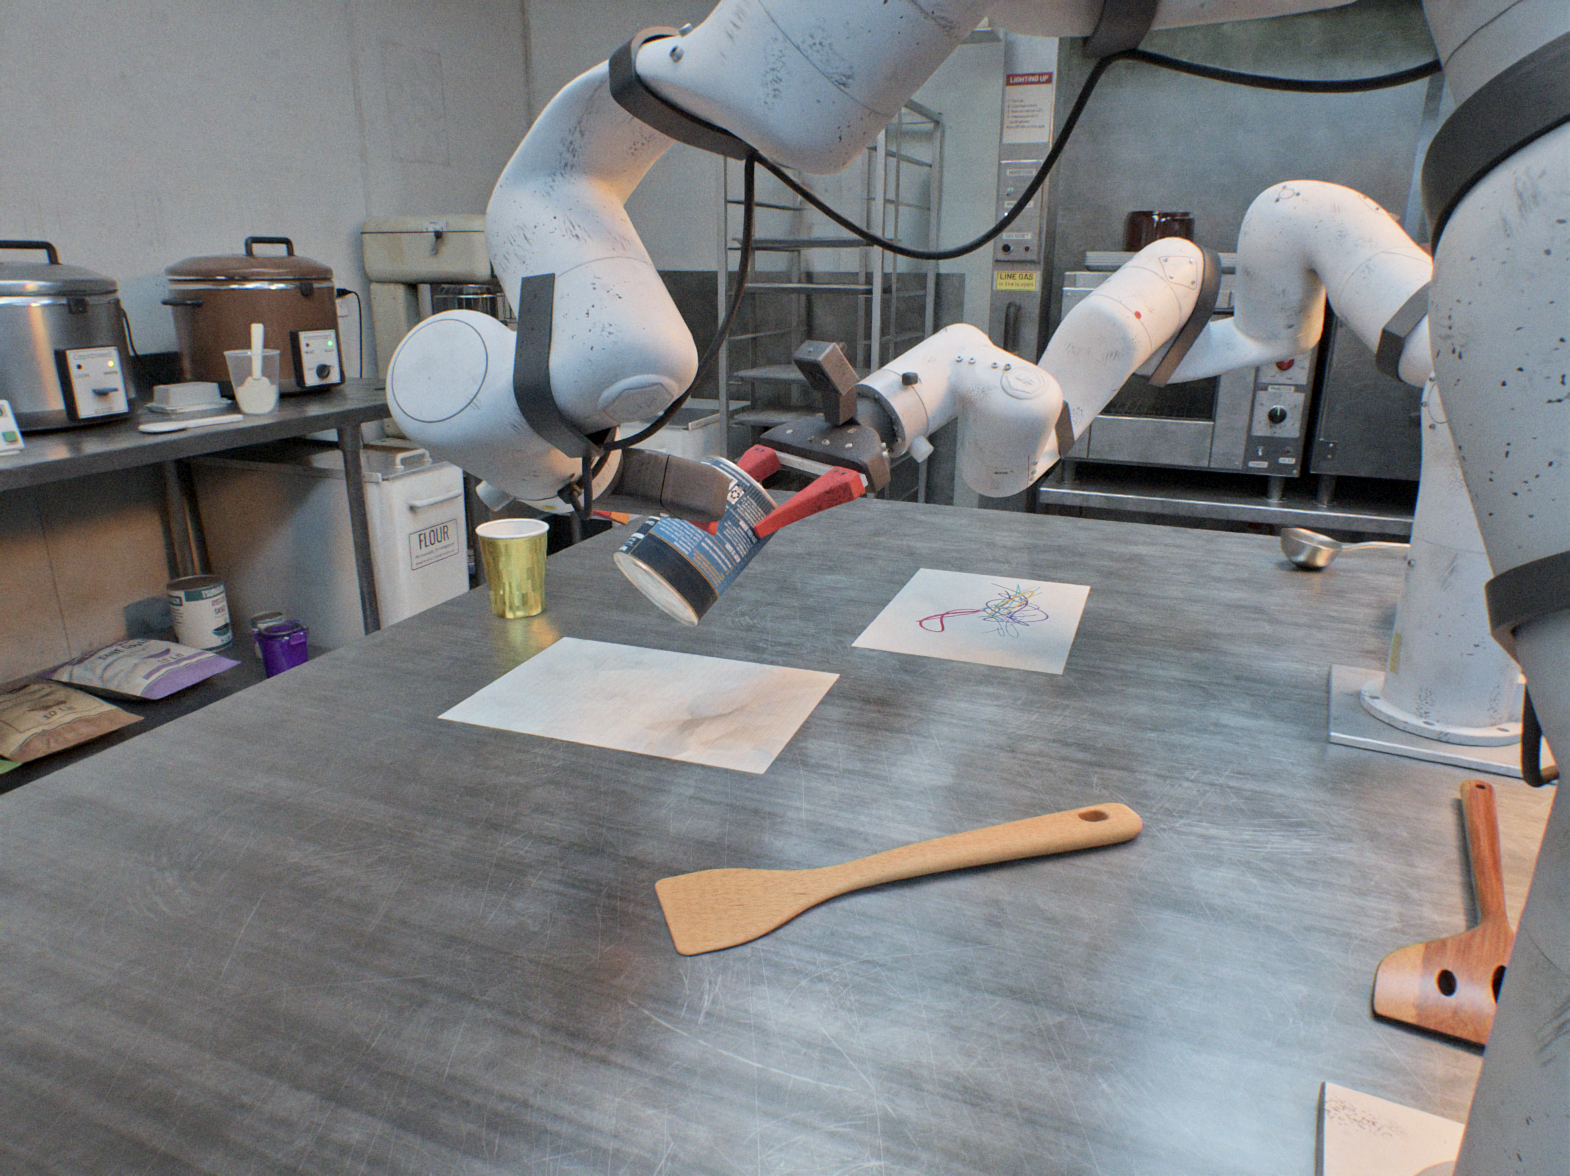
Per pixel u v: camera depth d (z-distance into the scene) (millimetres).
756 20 394
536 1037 513
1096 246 3435
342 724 860
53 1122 459
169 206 2726
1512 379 230
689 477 647
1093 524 1538
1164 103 3243
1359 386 2563
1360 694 895
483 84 3811
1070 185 3413
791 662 1002
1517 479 235
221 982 550
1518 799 747
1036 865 665
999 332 2859
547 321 483
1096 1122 464
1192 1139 454
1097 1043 511
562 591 1212
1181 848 684
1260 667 994
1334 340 2560
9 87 2335
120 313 2157
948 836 667
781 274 3874
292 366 2549
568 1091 480
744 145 496
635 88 442
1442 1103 474
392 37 3374
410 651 1023
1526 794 755
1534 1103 328
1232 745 832
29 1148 445
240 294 2449
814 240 3095
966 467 962
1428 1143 441
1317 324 1031
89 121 2507
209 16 2767
